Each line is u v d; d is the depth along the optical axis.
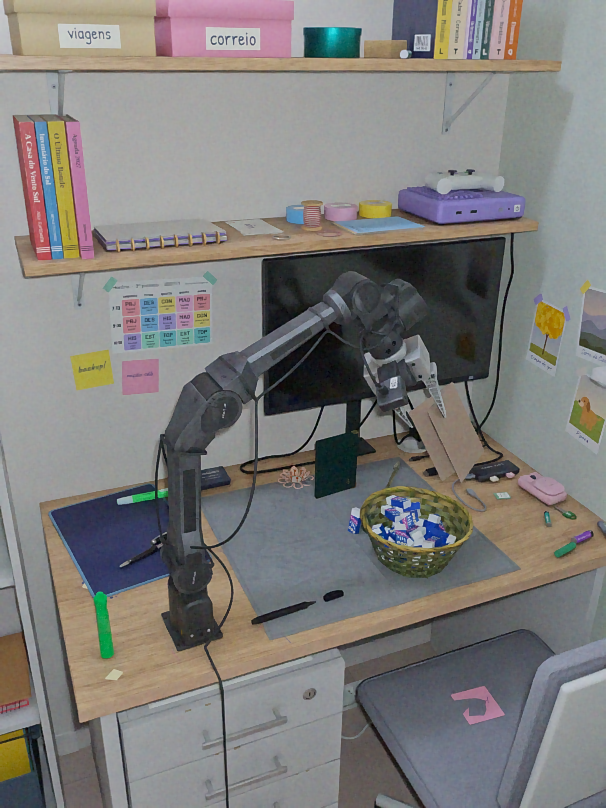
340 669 1.352
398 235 1.422
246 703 1.293
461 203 1.479
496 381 1.791
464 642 2.050
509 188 1.682
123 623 1.258
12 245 1.369
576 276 1.532
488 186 1.558
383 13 1.464
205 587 1.205
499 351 1.763
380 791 1.807
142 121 1.371
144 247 1.299
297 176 1.528
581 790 1.107
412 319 1.179
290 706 1.339
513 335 1.750
